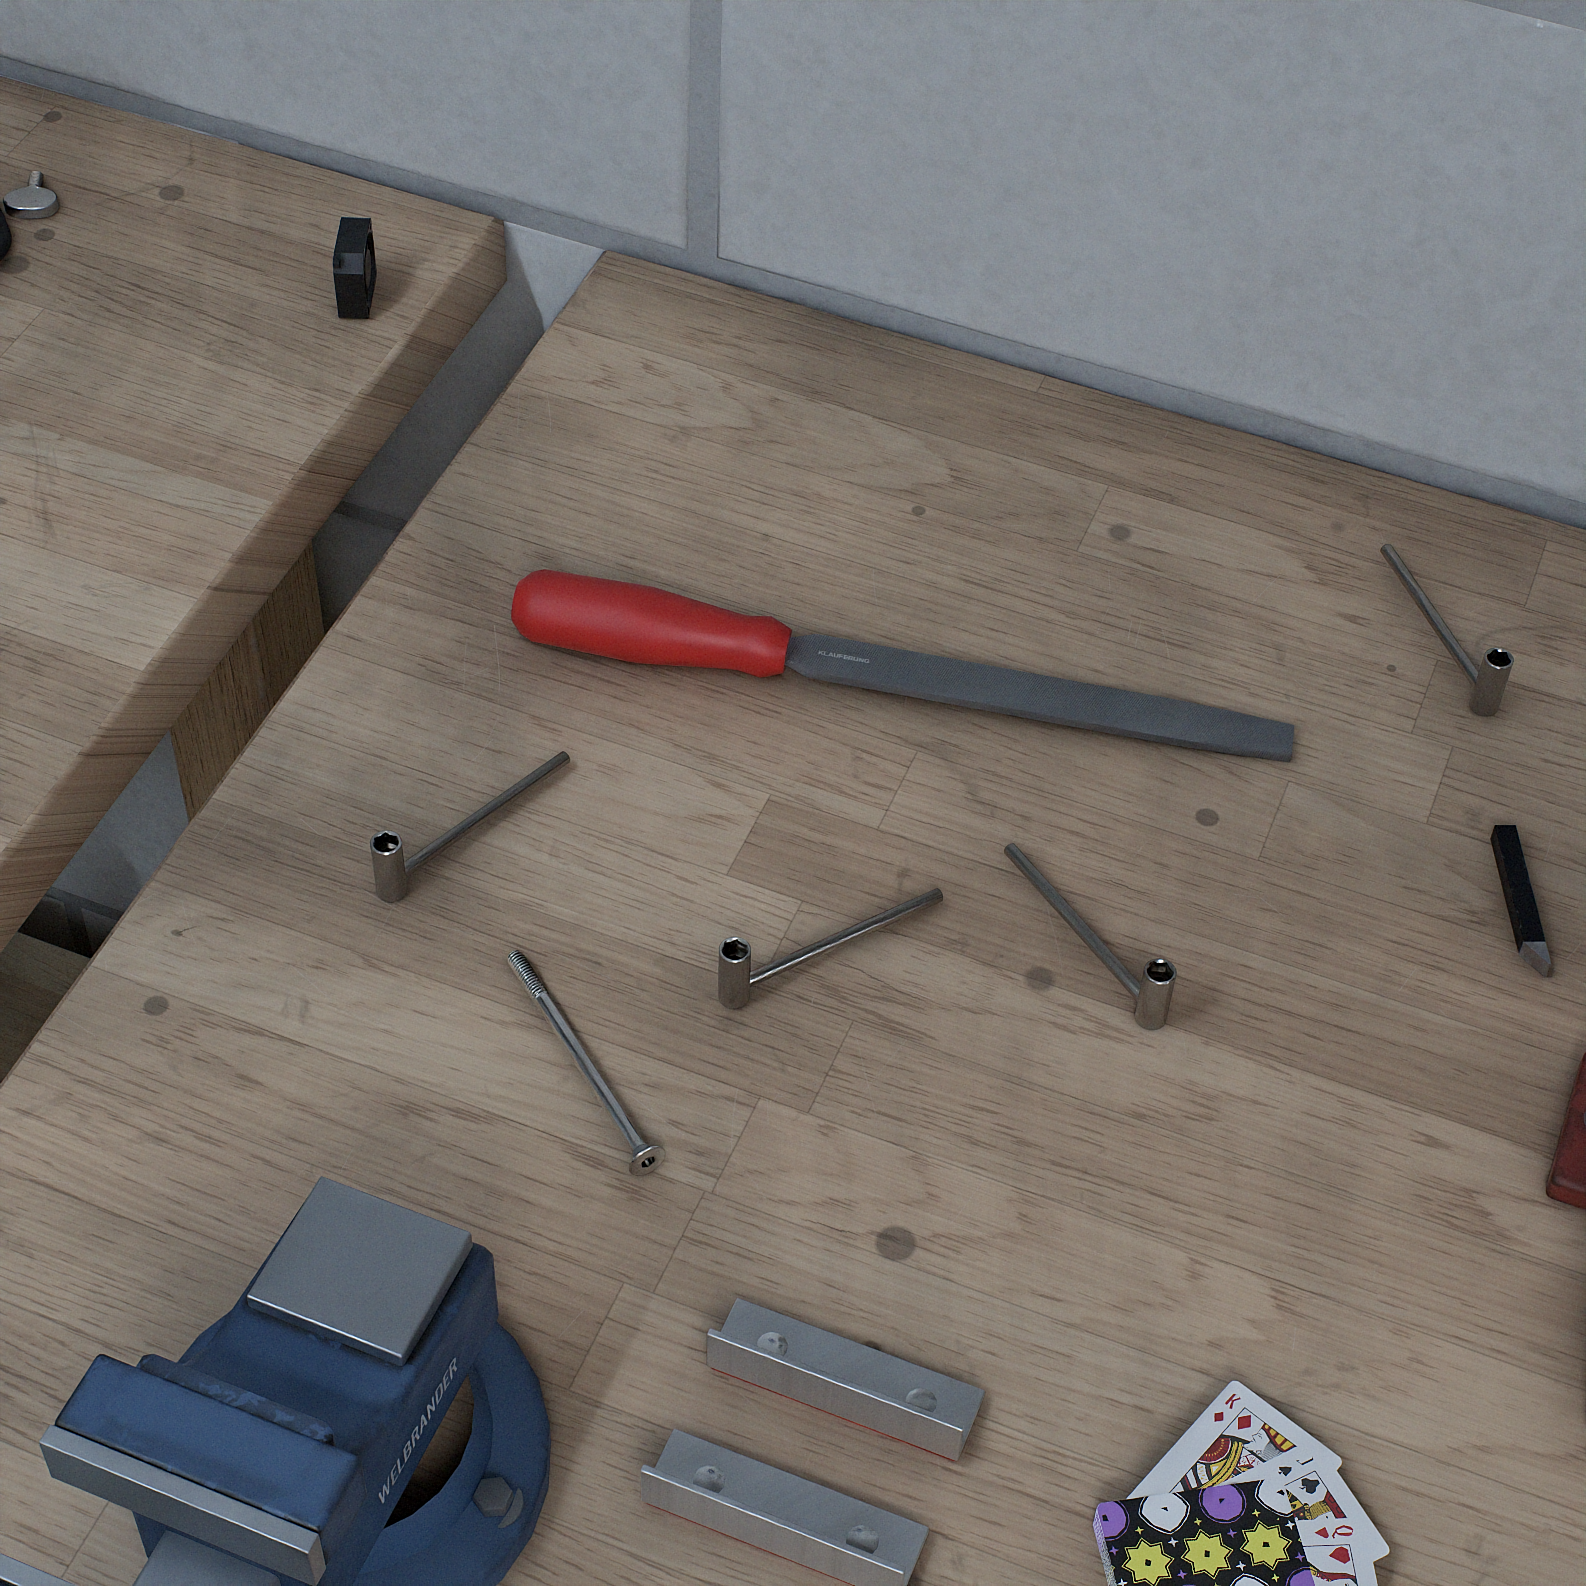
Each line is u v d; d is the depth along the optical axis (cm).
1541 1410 88.5
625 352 120.1
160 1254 90.7
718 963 96.5
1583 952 100.4
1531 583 112.5
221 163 127.8
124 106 131.0
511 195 125.3
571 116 120.7
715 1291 90.4
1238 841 103.3
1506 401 112.4
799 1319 89.8
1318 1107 95.7
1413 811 104.5
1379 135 106.0
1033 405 118.6
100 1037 96.2
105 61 129.1
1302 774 105.5
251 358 119.2
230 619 112.5
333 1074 95.5
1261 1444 86.3
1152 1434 87.5
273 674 142.0
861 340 121.0
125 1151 93.2
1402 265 109.7
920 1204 92.8
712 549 112.5
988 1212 92.6
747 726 106.3
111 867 180.3
